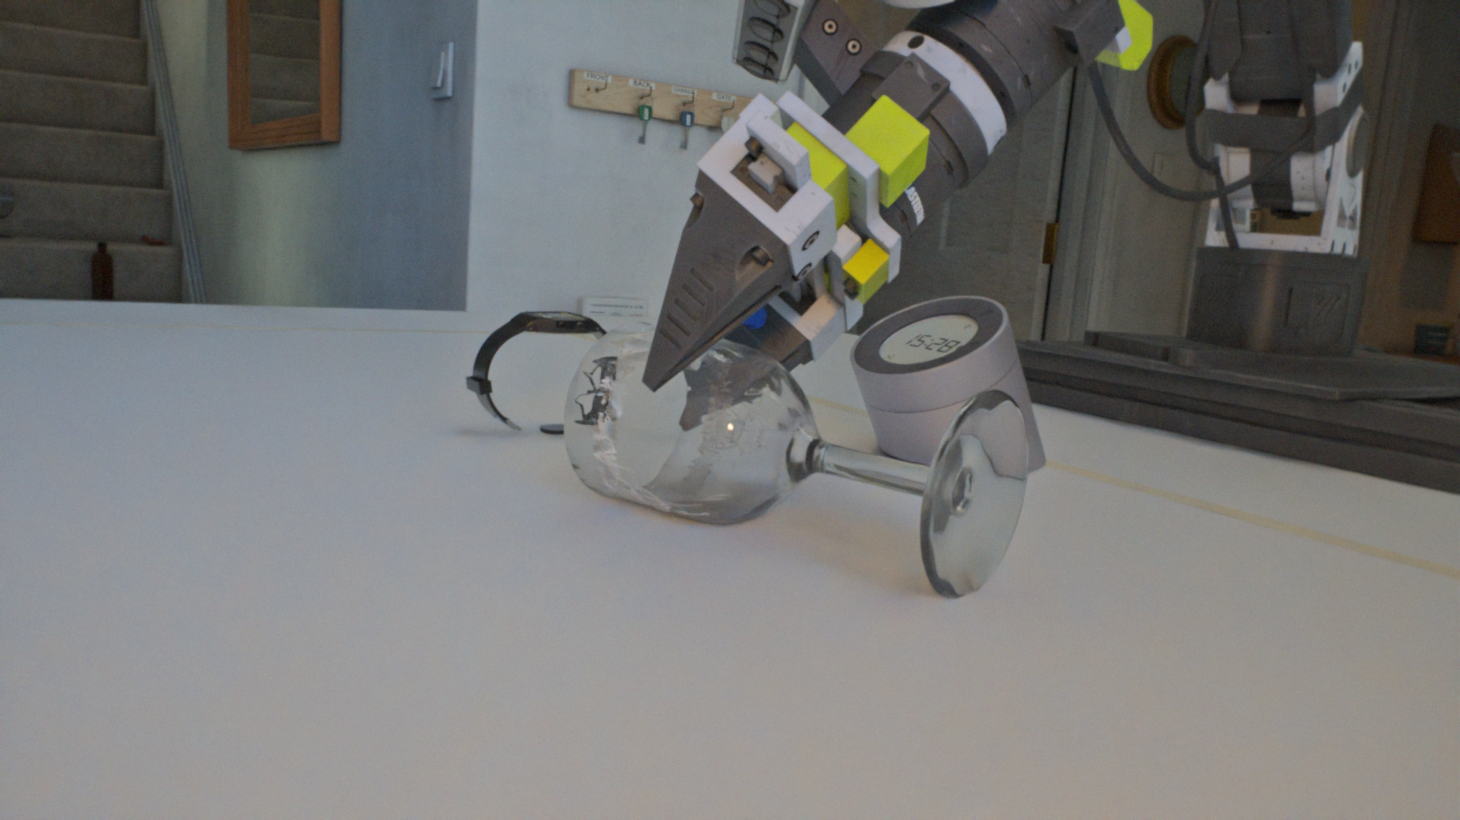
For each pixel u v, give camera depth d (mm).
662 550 366
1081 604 343
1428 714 276
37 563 308
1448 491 580
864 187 361
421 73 1936
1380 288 3397
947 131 397
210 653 256
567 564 343
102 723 219
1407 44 3258
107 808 189
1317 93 663
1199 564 401
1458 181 3384
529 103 1788
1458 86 3488
